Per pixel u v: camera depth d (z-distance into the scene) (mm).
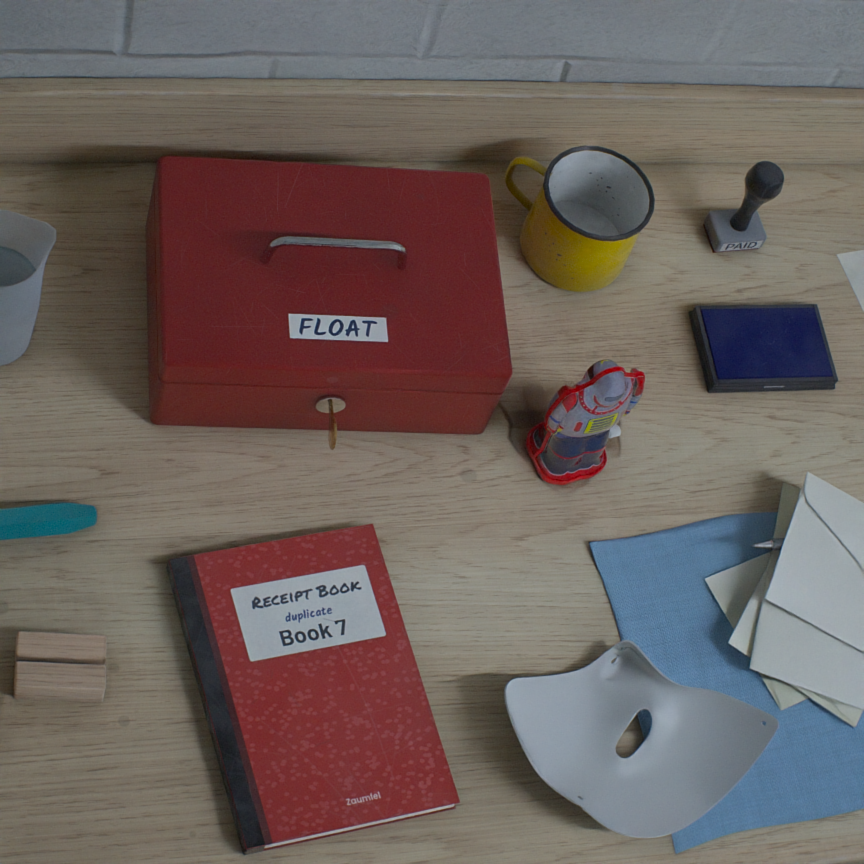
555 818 1416
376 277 1494
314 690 1410
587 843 1412
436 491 1522
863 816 1465
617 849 1414
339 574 1457
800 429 1618
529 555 1512
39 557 1430
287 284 1475
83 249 1559
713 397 1615
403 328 1477
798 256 1703
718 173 1728
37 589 1418
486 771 1422
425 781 1394
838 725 1496
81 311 1533
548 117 1637
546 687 1451
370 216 1519
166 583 1441
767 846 1438
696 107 1654
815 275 1697
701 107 1655
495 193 1668
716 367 1612
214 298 1456
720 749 1444
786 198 1731
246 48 1531
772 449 1603
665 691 1456
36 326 1518
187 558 1438
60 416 1486
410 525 1504
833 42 1632
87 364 1512
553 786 1390
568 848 1407
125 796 1359
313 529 1485
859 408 1640
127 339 1529
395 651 1437
